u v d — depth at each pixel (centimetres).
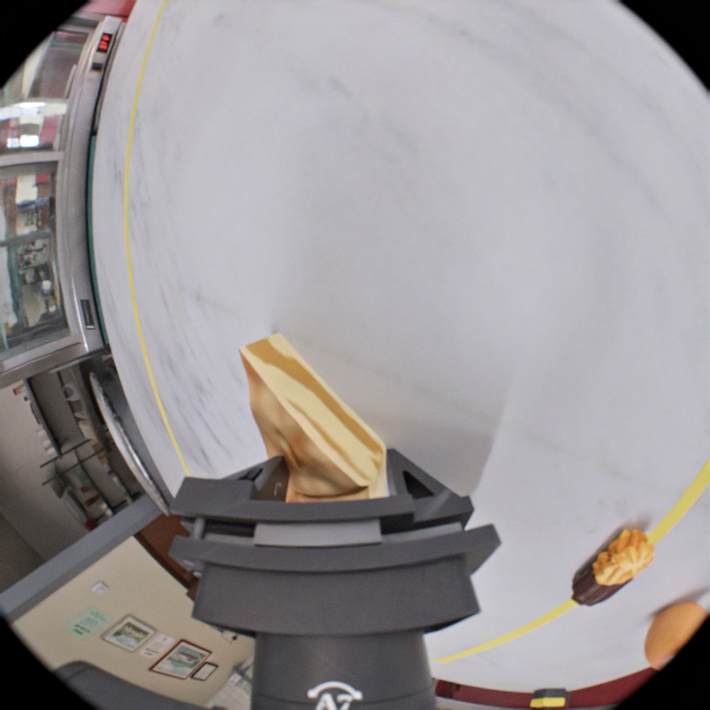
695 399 5.1
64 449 184.1
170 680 70.7
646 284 5.7
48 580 36.3
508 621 14.6
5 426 113.9
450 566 5.6
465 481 12.1
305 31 7.4
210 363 19.7
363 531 6.8
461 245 9.0
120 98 17.7
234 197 13.2
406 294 10.6
